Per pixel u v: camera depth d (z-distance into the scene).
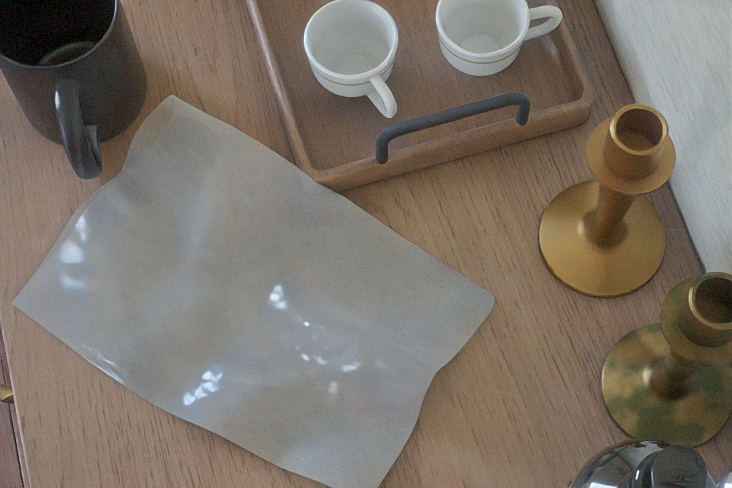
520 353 0.800
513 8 0.847
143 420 0.788
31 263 0.829
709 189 0.776
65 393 0.796
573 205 0.827
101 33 0.875
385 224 0.835
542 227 0.826
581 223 0.816
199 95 0.874
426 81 0.866
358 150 0.847
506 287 0.816
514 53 0.833
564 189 0.841
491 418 0.784
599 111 0.863
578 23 0.889
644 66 0.833
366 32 0.859
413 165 0.836
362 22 0.853
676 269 0.819
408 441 0.780
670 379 0.757
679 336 0.681
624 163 0.703
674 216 0.833
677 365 0.726
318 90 0.865
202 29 0.893
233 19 0.896
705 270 0.820
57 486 0.774
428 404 0.789
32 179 0.852
